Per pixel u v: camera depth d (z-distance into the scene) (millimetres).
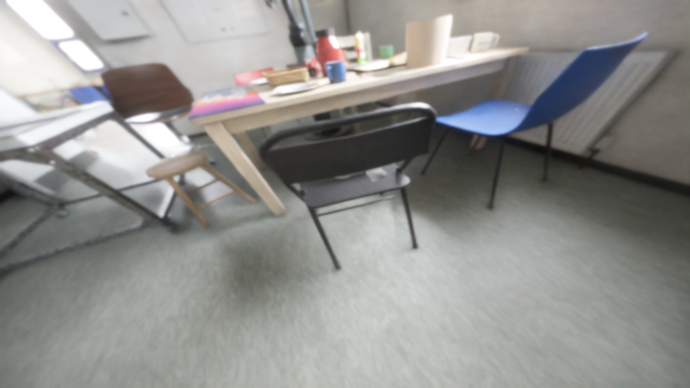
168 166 1072
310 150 427
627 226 874
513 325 649
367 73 1042
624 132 1038
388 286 800
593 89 740
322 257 949
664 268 724
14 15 4908
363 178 729
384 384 578
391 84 946
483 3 1274
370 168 497
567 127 1149
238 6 2078
